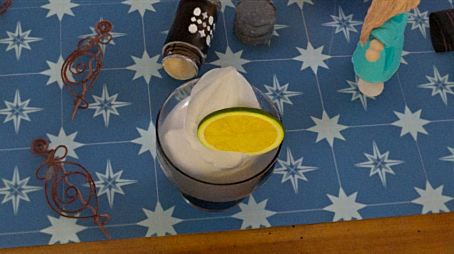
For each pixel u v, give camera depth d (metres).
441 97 0.744
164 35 0.759
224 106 0.560
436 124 0.728
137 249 0.646
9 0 0.768
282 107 0.725
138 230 0.652
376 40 0.665
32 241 0.641
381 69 0.707
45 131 0.695
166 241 0.652
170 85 0.729
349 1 0.798
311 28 0.776
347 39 0.772
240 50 0.756
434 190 0.691
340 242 0.662
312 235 0.664
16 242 0.639
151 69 0.737
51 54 0.738
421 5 0.802
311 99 0.732
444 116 0.733
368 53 0.663
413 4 0.652
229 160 0.603
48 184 0.668
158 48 0.750
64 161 0.660
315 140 0.710
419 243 0.667
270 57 0.754
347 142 0.711
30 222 0.649
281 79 0.742
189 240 0.654
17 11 0.762
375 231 0.670
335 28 0.778
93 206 0.661
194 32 0.713
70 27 0.756
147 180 0.677
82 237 0.646
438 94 0.746
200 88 0.569
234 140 0.590
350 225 0.671
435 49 0.769
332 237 0.664
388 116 0.729
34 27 0.753
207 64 0.745
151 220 0.658
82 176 0.675
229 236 0.658
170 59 0.705
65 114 0.705
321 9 0.790
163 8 0.776
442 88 0.750
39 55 0.737
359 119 0.725
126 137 0.697
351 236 0.666
